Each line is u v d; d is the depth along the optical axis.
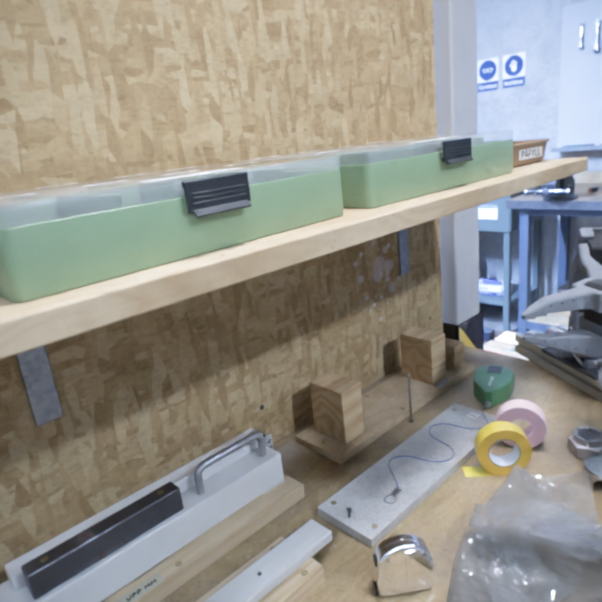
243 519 0.658
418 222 0.537
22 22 0.529
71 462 0.629
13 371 0.570
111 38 0.592
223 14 0.685
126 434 0.674
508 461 0.716
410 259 1.052
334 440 0.822
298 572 0.568
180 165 0.673
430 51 1.001
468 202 0.599
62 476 0.624
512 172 0.733
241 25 0.706
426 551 0.539
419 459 0.750
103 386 0.643
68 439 0.622
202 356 0.738
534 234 3.489
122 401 0.663
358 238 0.476
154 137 0.643
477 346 1.224
